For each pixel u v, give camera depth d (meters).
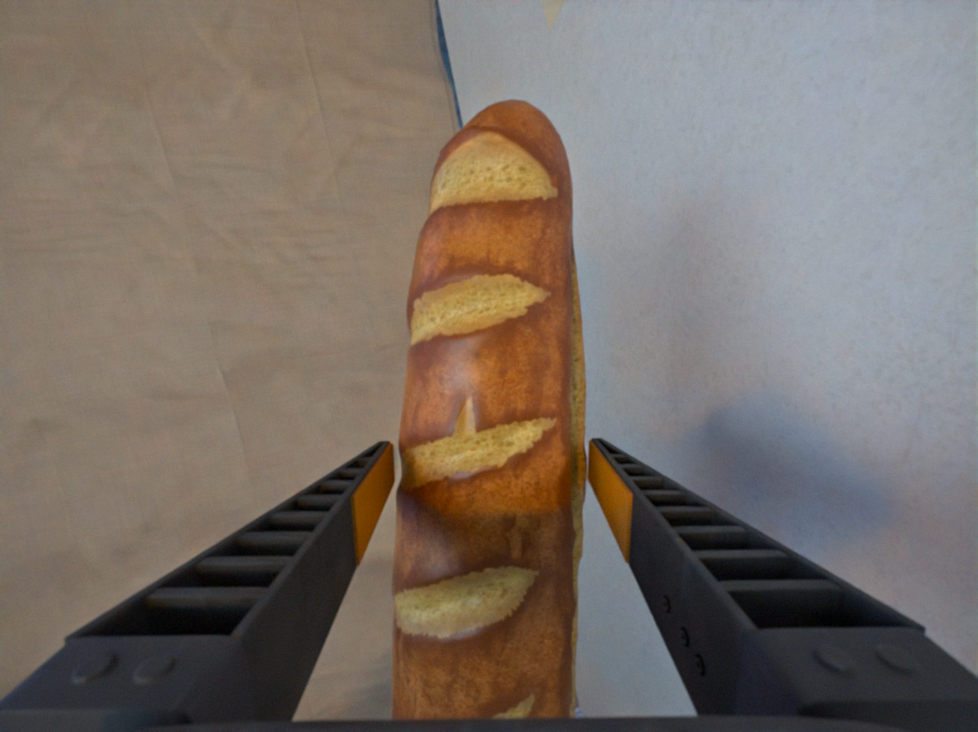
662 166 0.291
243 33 0.531
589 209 0.375
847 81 0.187
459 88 0.579
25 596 0.475
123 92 0.485
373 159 0.582
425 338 0.156
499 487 0.143
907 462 0.198
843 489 0.227
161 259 0.506
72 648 0.065
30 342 0.463
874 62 0.177
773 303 0.240
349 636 0.582
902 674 0.059
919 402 0.189
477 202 0.149
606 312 0.386
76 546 0.484
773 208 0.229
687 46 0.254
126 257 0.496
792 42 0.203
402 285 0.586
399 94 0.581
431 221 0.158
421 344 0.155
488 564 0.141
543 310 0.148
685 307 0.300
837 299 0.210
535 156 0.150
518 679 0.143
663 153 0.288
